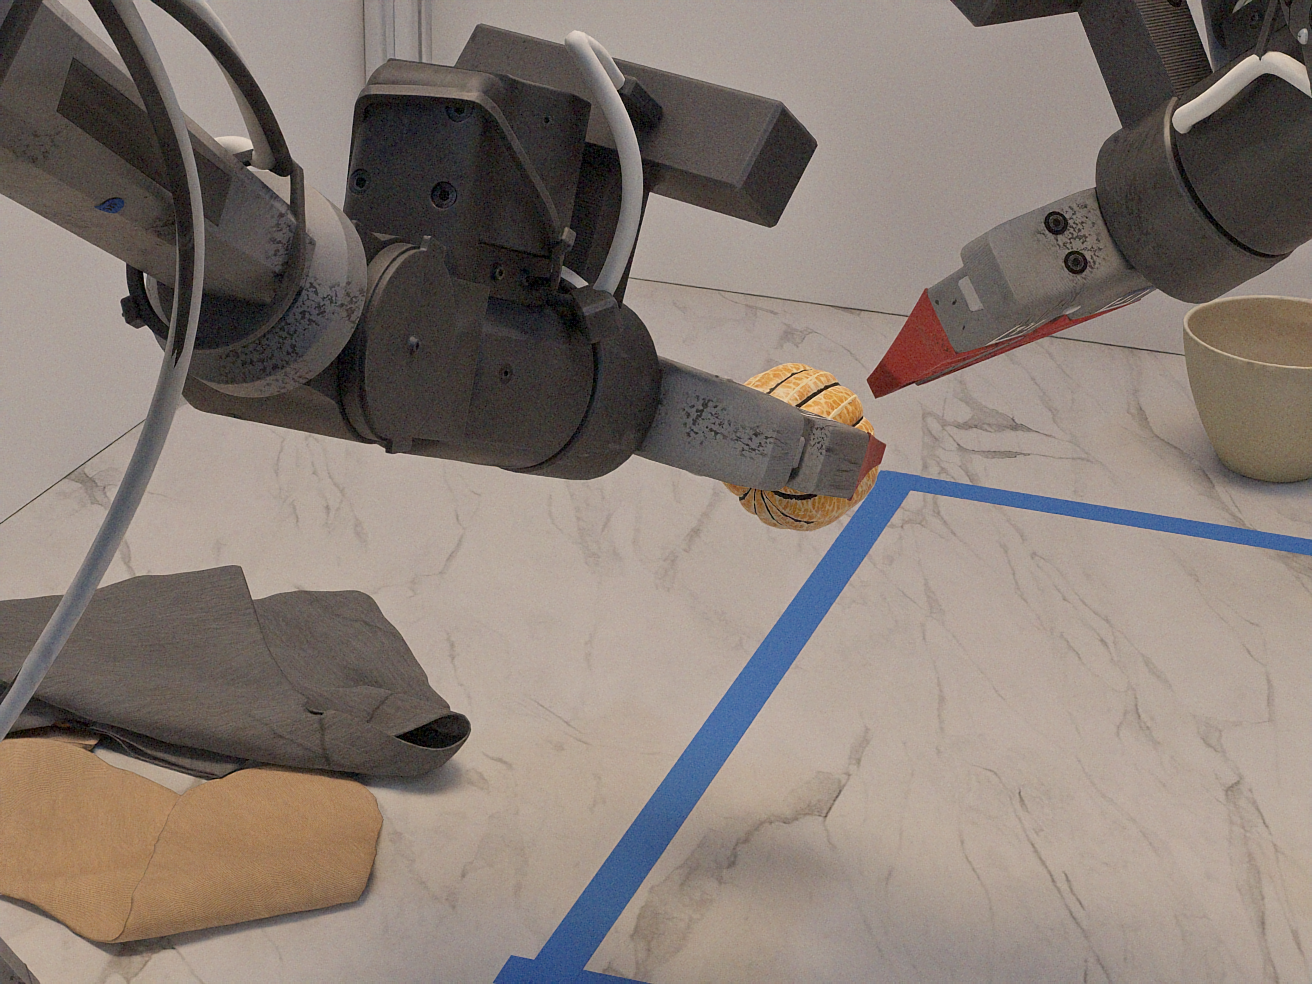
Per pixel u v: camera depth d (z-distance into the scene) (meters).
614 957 0.915
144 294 0.650
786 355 1.439
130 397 1.322
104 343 1.289
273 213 0.627
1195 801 1.017
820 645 1.130
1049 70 1.415
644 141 0.777
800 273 1.509
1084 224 0.771
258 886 0.925
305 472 1.285
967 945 0.925
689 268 1.532
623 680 1.098
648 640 1.131
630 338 0.803
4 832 0.972
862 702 1.085
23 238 1.205
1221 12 0.761
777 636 1.136
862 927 0.934
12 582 1.170
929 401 1.383
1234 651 1.132
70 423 1.270
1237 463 1.296
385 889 0.951
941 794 1.019
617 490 1.272
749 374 1.413
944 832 0.994
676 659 1.116
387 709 1.045
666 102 0.779
